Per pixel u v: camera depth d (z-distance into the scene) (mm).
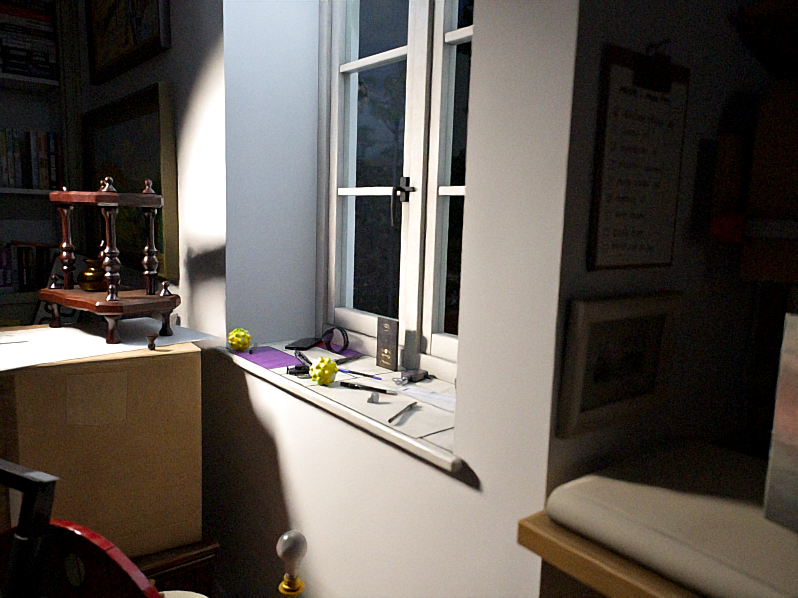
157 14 2103
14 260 2867
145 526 1579
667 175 1013
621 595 751
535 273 930
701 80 1068
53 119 3035
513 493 991
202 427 2046
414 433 1178
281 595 1657
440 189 1551
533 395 947
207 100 1857
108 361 1482
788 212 1016
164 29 2041
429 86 1554
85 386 1460
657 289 1067
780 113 1021
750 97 1182
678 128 1016
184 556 1597
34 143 2841
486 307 1013
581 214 911
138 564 1551
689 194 1092
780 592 649
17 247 2910
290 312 1976
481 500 1048
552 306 909
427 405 1347
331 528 1437
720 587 682
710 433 1258
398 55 1650
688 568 709
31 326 1823
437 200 1561
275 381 1557
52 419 1433
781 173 1021
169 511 1608
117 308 1587
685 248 1107
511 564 1003
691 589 716
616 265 959
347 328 1911
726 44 1103
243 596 1855
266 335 1934
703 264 1155
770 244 1039
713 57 1082
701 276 1156
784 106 1018
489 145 988
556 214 895
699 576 699
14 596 1056
